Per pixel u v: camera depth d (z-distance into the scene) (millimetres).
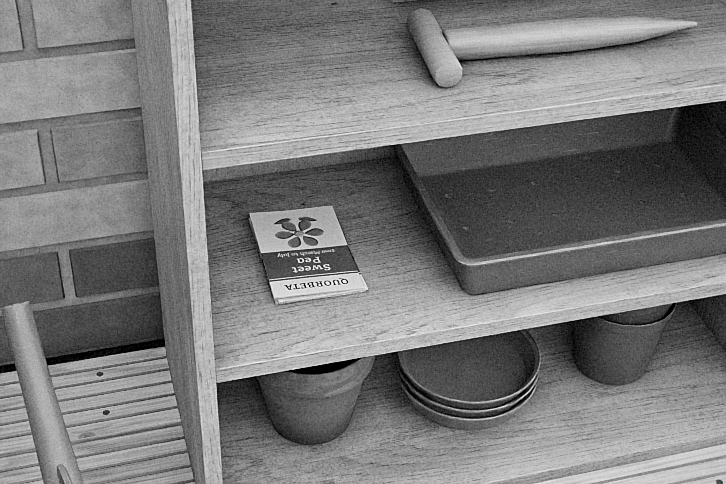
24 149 1176
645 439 1249
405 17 1049
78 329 1327
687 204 1207
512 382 1270
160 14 845
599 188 1225
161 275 1230
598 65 991
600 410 1280
